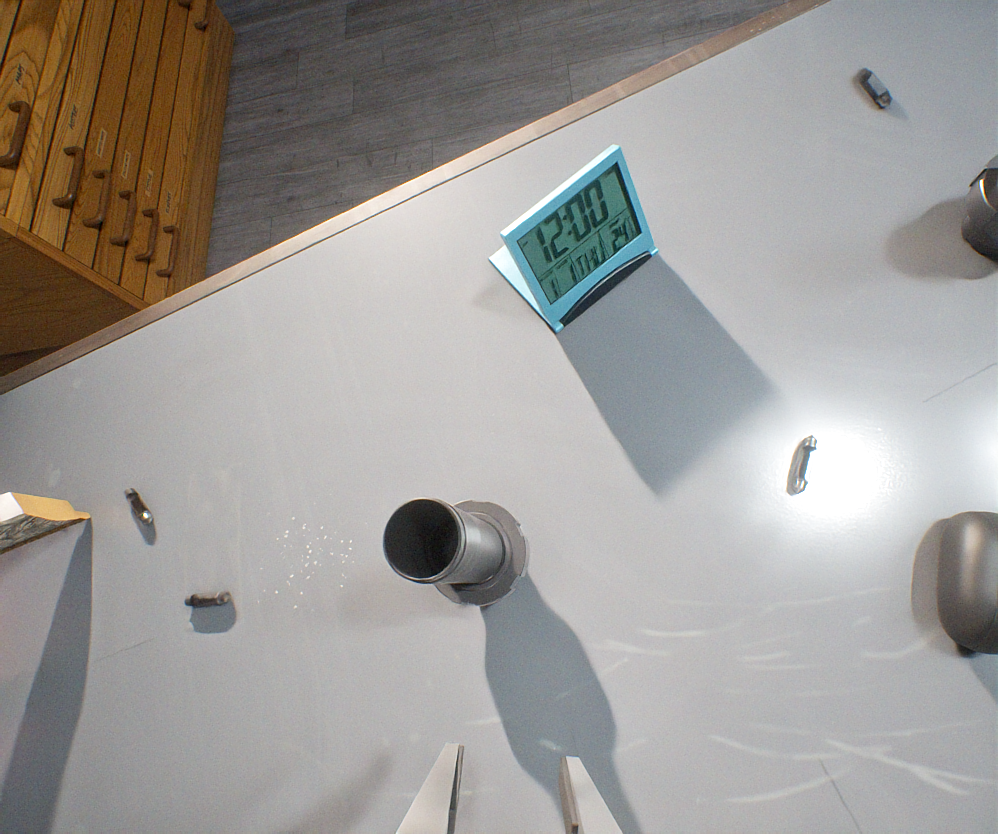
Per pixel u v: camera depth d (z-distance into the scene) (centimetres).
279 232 155.8
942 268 31.3
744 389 31.6
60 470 40.1
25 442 41.6
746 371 31.9
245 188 163.8
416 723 30.0
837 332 31.4
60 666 35.4
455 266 38.1
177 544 36.3
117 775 32.6
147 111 137.4
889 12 36.9
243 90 176.8
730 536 29.5
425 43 165.8
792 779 25.8
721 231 34.8
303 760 30.6
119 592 36.1
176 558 36.0
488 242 38.1
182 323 41.8
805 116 35.9
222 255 157.8
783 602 28.0
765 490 29.8
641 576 29.8
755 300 33.0
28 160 104.9
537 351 35.0
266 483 36.2
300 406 37.4
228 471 37.1
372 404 36.3
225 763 31.5
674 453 31.4
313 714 31.3
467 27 164.1
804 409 30.6
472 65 159.2
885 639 26.7
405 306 38.0
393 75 164.7
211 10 168.6
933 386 29.5
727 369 32.1
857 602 27.4
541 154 39.4
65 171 112.7
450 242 38.8
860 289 31.9
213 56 172.7
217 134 170.1
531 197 38.5
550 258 32.2
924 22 36.1
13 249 104.2
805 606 27.8
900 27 36.4
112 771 32.7
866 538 28.1
